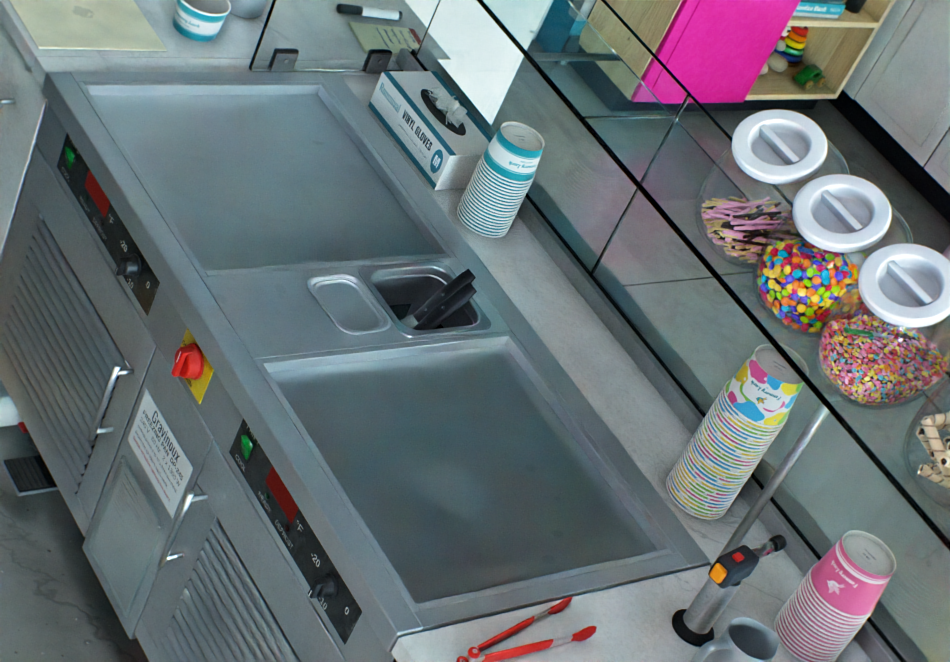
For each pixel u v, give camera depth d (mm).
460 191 3157
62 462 3067
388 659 2368
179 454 2751
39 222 3051
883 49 5744
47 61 2971
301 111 3181
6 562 3260
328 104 3219
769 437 2646
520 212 3162
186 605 2796
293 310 2725
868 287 2339
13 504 3367
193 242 2788
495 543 2543
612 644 2460
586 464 2752
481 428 2720
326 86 3235
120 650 3210
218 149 2998
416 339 2787
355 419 2625
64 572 3293
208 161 2962
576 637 2418
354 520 2442
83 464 2999
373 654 2394
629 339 2977
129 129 2944
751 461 2676
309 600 2509
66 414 3034
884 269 2369
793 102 5842
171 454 2770
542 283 3043
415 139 3153
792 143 2516
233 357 2592
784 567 2726
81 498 3025
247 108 3123
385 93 3206
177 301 2679
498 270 3021
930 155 5641
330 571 2454
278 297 2734
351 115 3196
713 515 2737
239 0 3287
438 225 3043
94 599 3273
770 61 5773
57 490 3434
